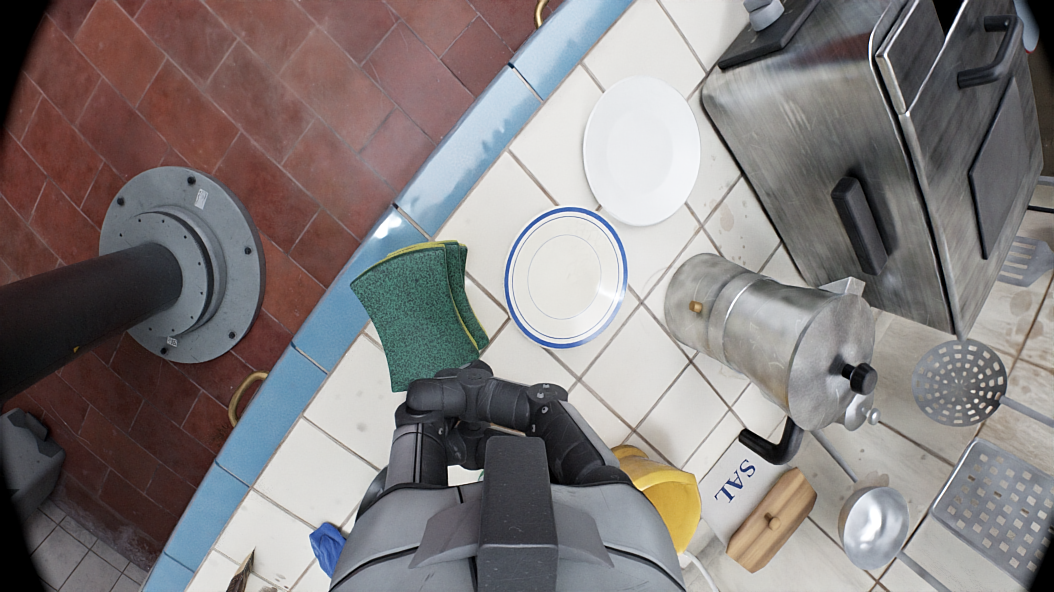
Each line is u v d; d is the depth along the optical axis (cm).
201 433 112.9
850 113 22.9
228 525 34.9
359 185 109.8
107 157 87.6
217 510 34.2
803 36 24.9
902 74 18.7
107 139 86.5
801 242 39.0
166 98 89.4
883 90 19.8
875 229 27.7
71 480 102.3
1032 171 26.1
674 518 41.1
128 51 82.9
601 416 42.7
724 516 43.4
